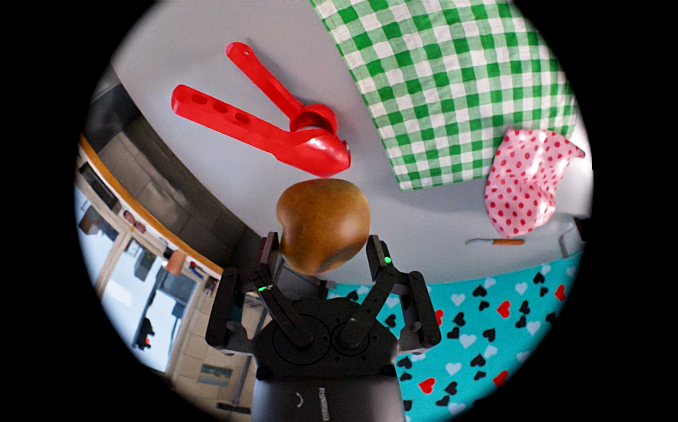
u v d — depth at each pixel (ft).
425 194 1.073
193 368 2.342
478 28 0.385
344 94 0.759
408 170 0.974
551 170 0.621
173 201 3.379
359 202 0.486
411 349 0.261
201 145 1.205
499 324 1.325
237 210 1.819
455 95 0.618
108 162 2.011
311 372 0.212
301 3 0.485
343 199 0.460
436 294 2.095
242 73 0.751
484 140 0.708
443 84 0.604
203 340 2.949
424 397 1.146
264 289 0.331
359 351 0.250
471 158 0.804
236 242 4.699
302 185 0.488
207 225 4.063
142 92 0.884
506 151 0.683
